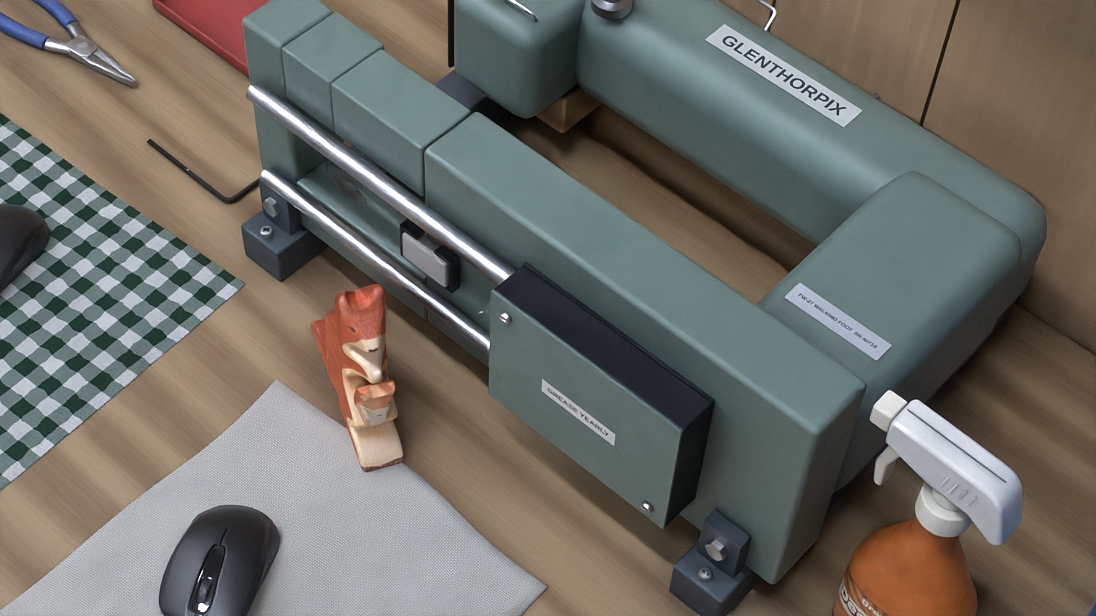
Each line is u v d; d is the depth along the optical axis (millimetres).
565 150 1388
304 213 1234
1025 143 1218
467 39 1276
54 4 1448
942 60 1225
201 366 1247
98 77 1415
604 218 1066
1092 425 1249
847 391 995
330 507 1180
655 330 1030
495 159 1091
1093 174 1191
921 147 1174
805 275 1098
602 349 1048
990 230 1125
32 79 1410
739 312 1026
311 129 1157
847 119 1186
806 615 1147
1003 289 1139
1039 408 1256
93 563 1146
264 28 1153
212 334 1264
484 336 1167
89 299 1278
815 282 1093
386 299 1290
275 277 1294
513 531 1176
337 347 1161
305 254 1297
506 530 1176
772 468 1031
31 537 1157
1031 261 1157
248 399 1231
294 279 1298
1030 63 1171
